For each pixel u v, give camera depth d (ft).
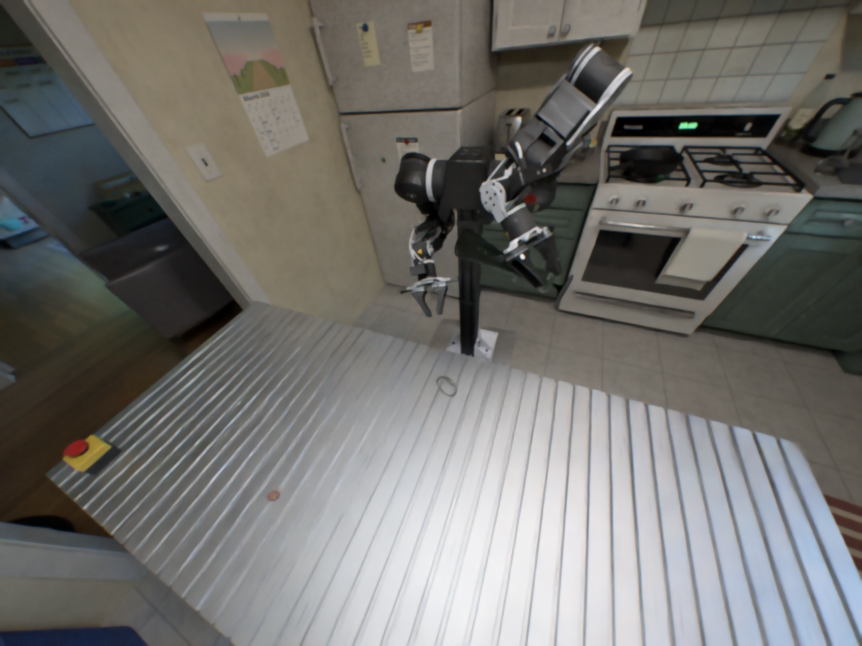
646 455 2.039
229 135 3.476
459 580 1.662
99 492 2.216
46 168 6.242
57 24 2.153
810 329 4.641
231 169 3.586
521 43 4.321
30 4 2.045
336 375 2.817
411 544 1.805
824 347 5.058
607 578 1.607
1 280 10.282
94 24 2.346
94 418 5.550
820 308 4.370
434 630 1.528
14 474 4.868
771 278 4.370
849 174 3.528
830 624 1.402
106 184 6.964
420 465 2.140
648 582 1.578
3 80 5.495
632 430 2.172
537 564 1.679
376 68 4.195
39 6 2.063
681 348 5.415
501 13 4.182
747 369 4.972
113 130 2.668
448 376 2.683
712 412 4.505
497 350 3.885
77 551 2.996
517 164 1.656
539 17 4.068
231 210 3.701
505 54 5.236
